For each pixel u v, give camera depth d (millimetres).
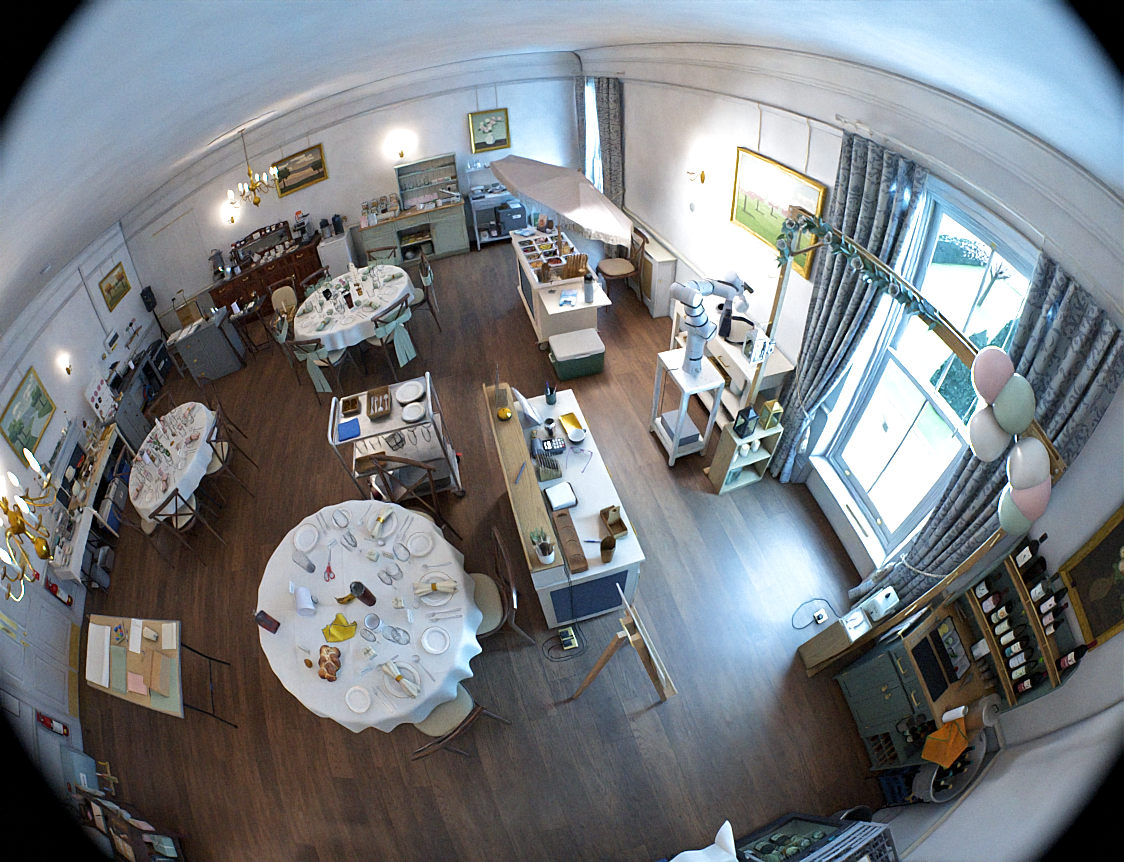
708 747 1970
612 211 3884
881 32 525
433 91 4689
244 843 907
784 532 3029
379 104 4538
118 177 798
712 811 1613
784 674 2254
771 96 2144
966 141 933
